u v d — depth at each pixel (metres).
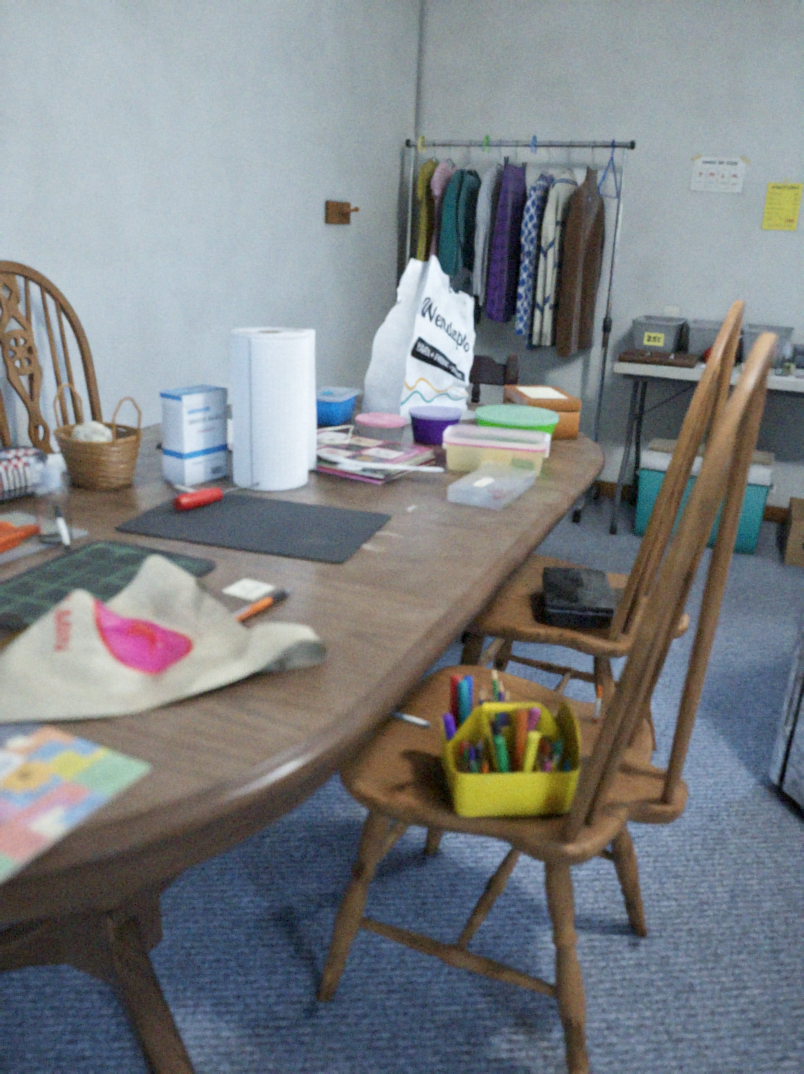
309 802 1.970
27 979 1.471
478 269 3.782
